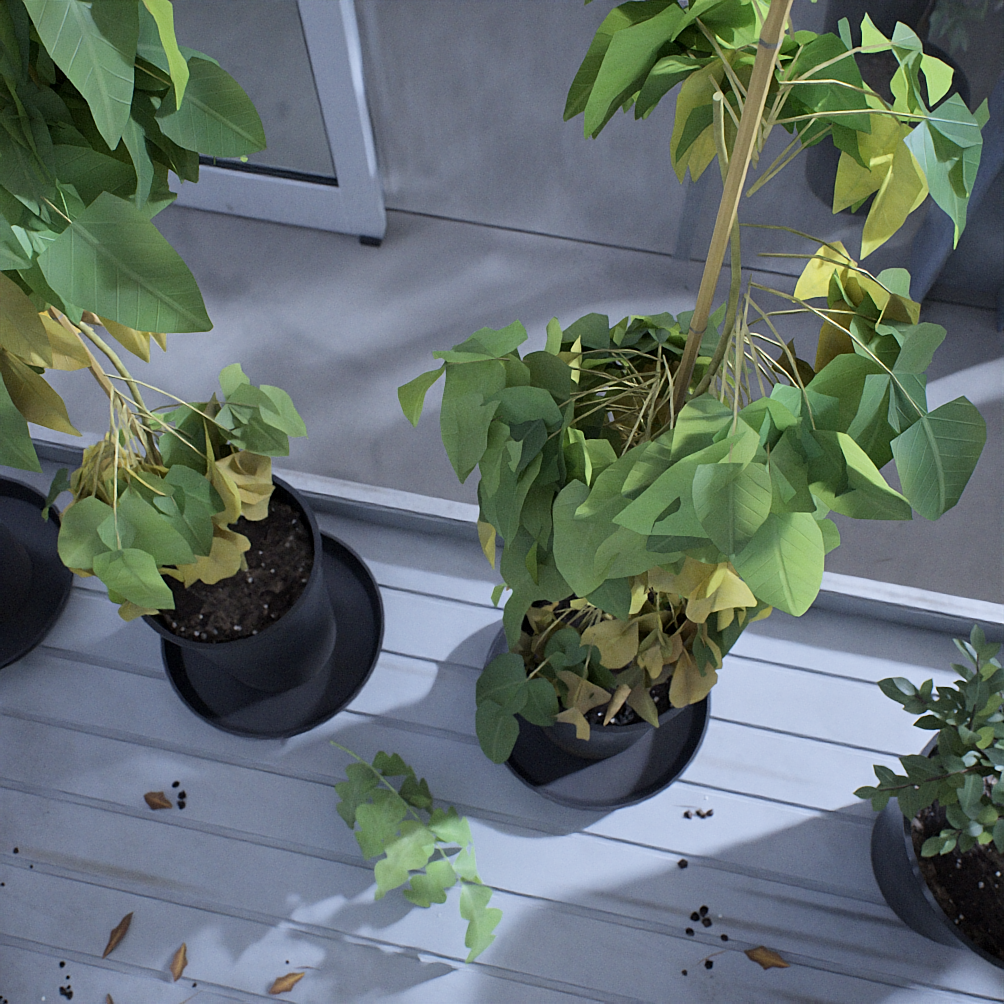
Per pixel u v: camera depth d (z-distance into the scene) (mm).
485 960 1004
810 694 1093
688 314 611
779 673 1102
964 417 420
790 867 1031
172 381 2103
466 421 523
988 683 782
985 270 2095
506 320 2144
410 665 1110
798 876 1028
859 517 447
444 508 1126
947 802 791
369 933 1014
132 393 661
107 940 1015
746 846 1039
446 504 1128
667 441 426
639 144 2304
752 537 421
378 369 2107
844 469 422
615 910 1019
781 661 1106
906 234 2208
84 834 1052
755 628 1120
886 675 1099
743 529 418
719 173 2272
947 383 2078
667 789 1060
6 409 471
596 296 2162
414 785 1015
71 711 1097
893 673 1100
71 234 416
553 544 502
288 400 694
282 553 928
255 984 999
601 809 1023
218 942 1013
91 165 416
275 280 2187
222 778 1070
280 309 2161
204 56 459
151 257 425
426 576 1146
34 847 1048
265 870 1037
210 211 2254
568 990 997
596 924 1014
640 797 1031
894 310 458
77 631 1129
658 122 2325
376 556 1156
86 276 424
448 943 1010
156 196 452
